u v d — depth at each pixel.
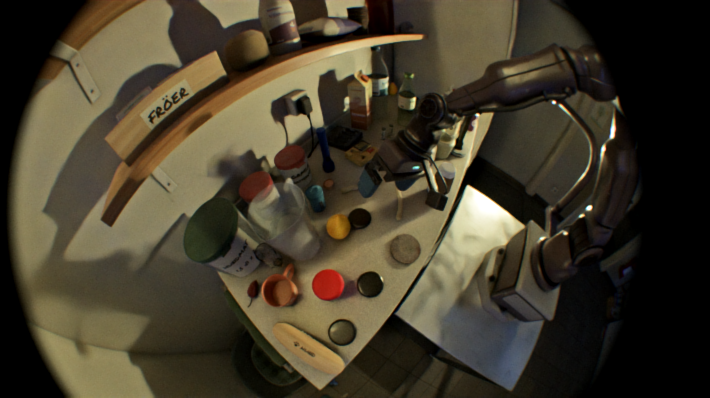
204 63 0.159
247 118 0.414
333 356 0.273
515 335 0.245
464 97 0.150
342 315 0.347
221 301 0.687
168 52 0.168
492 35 0.263
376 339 0.973
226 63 0.281
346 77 0.584
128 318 0.296
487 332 0.290
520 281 0.210
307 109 0.469
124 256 0.271
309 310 0.363
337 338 0.312
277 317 0.363
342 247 0.431
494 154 1.411
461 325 0.328
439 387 0.666
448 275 0.410
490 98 0.121
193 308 0.558
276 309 0.374
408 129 0.238
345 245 0.432
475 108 0.144
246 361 0.906
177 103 0.164
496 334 0.275
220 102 0.181
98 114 0.113
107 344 0.195
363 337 0.313
